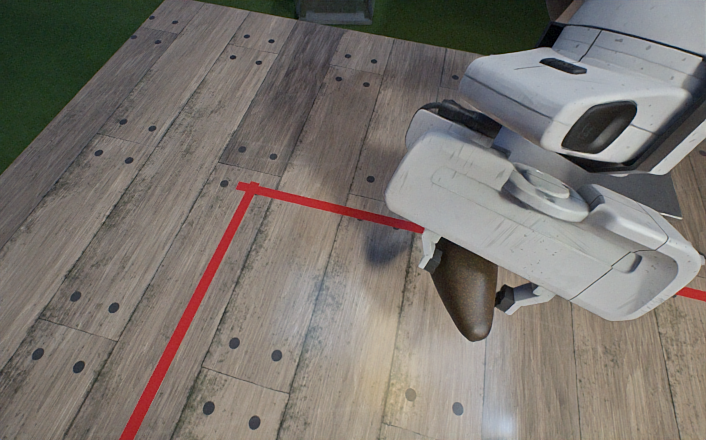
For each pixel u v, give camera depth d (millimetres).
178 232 404
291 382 329
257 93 523
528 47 1809
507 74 130
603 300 200
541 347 352
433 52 586
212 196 430
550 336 358
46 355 335
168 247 394
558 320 367
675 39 115
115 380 326
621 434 316
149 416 312
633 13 122
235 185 439
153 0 1917
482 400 327
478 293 242
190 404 318
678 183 463
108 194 427
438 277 268
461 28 1875
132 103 505
